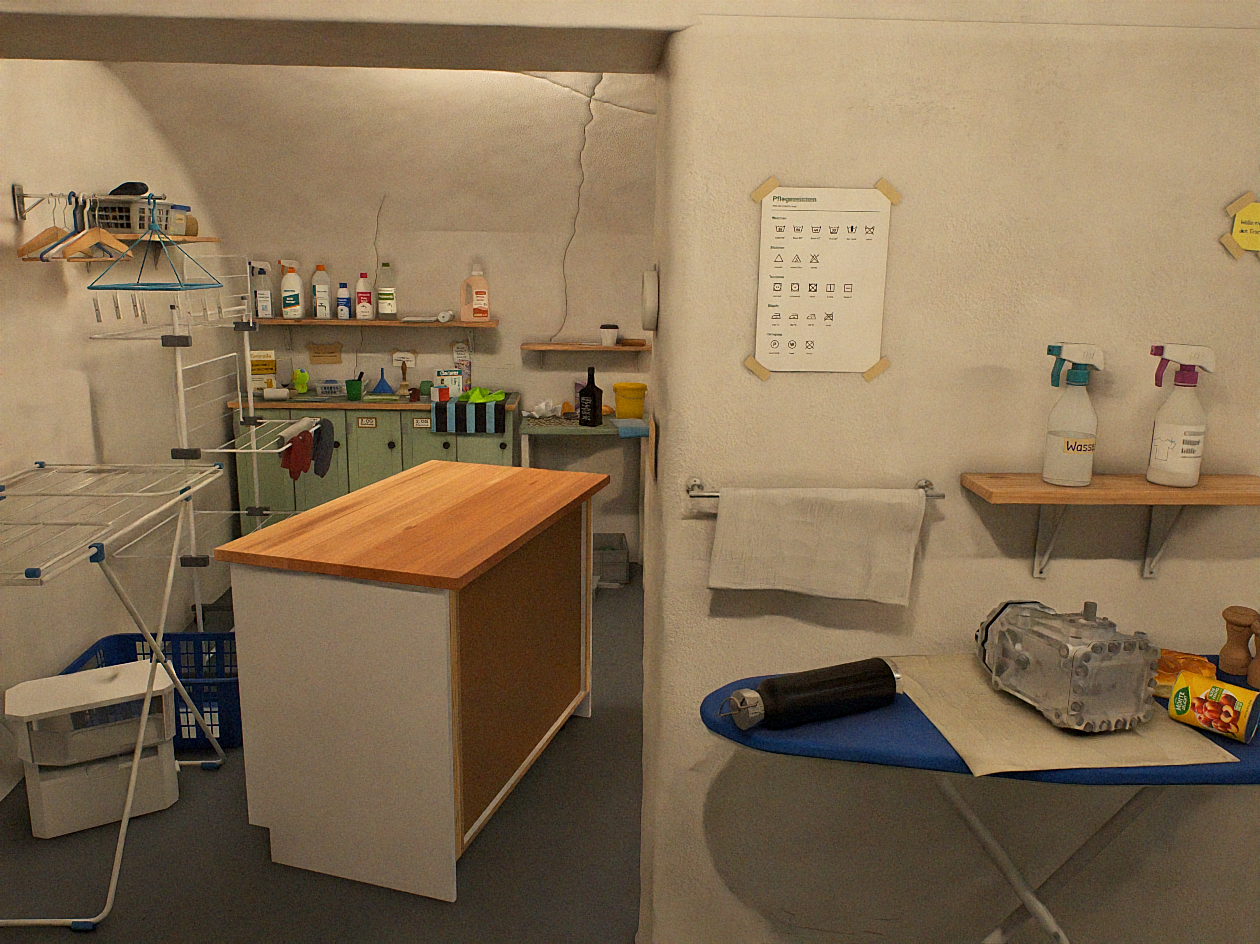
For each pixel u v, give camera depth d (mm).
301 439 3601
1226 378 1661
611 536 4917
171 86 3441
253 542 2383
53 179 3038
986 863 1848
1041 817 1831
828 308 1605
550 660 2951
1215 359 1651
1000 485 1577
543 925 2294
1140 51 1539
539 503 2796
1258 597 1753
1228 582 1742
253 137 3785
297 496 4491
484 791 2541
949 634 1743
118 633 3477
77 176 3182
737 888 1840
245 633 2388
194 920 2293
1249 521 1719
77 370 3183
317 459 3786
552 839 2631
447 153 3897
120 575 3489
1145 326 1634
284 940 2231
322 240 4401
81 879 2434
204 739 3067
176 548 2620
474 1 1489
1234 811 1842
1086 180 1582
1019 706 1504
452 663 2261
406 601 2231
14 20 1514
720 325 1609
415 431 4447
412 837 2362
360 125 3713
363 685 2314
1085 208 1592
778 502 1606
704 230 1577
